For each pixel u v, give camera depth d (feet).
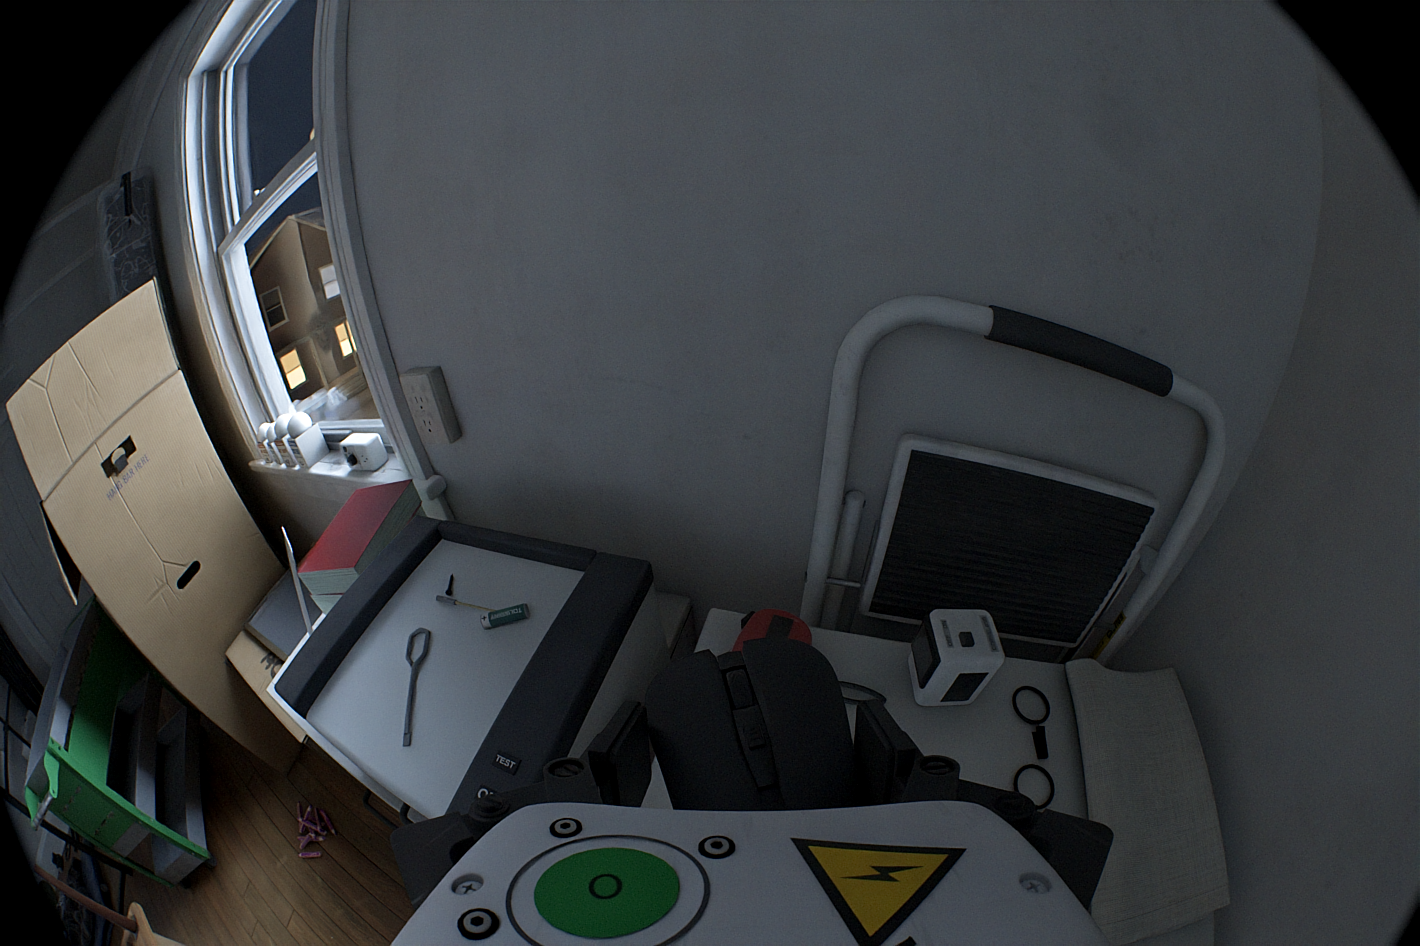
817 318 1.206
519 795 0.297
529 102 0.829
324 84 0.557
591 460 1.800
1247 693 0.787
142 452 1.149
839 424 1.272
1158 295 0.769
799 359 1.311
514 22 0.591
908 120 0.734
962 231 0.907
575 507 2.016
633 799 0.385
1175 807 0.776
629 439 1.682
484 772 0.870
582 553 1.431
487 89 0.780
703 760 0.415
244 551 2.380
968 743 1.126
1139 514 1.119
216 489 1.998
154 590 1.384
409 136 0.883
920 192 0.869
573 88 0.797
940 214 0.895
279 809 2.424
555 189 1.053
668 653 1.743
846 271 1.086
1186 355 0.832
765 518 1.779
